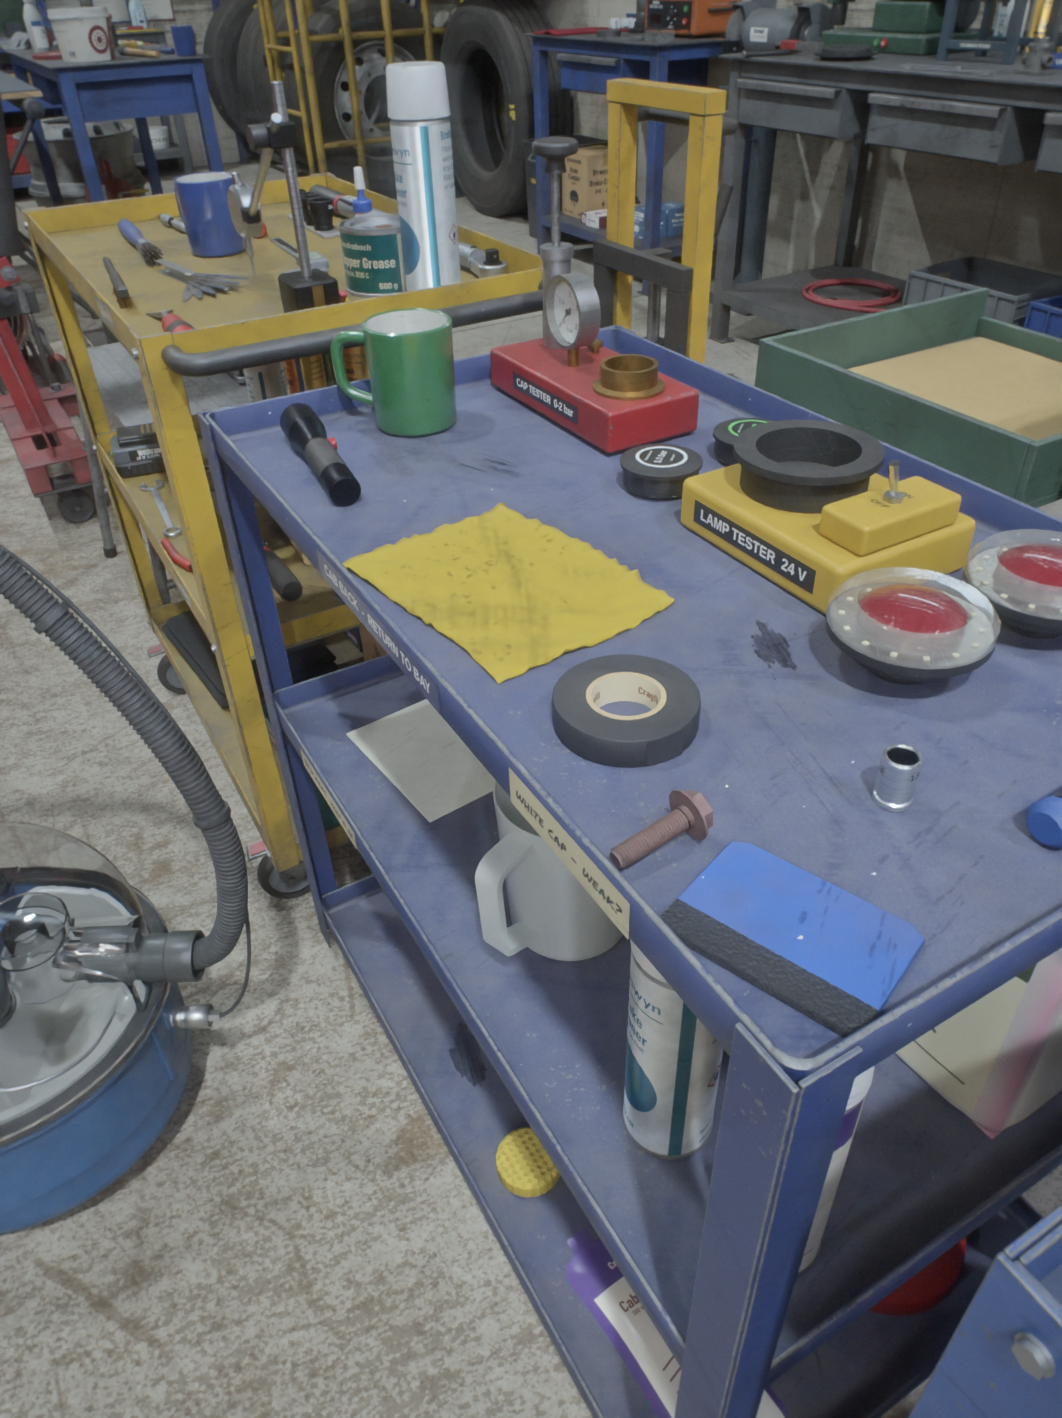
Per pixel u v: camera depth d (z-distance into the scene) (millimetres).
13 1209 1058
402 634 608
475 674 624
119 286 1184
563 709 562
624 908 445
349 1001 1417
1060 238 3176
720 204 2413
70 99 3724
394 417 922
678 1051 624
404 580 716
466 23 5147
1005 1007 646
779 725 575
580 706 564
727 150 3381
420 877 924
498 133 5708
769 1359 541
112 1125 1087
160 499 1602
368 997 1201
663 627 662
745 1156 412
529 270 1160
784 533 678
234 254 1410
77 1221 1179
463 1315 1086
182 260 1394
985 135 2579
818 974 430
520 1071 760
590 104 5007
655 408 879
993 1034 664
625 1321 911
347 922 1319
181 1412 1020
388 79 1029
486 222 5524
